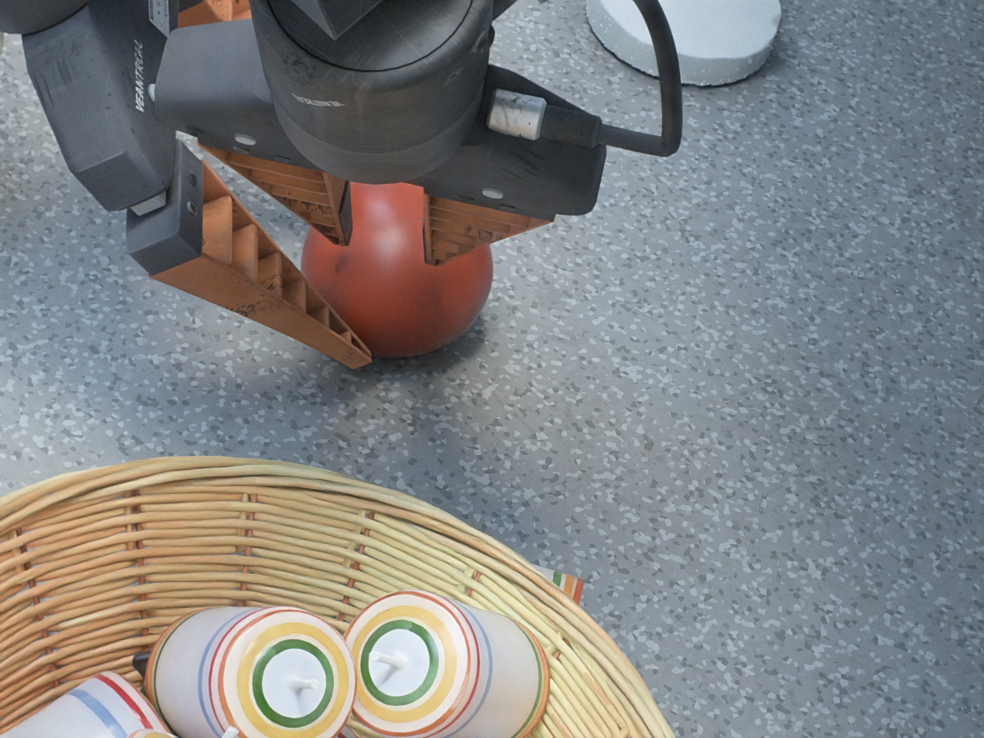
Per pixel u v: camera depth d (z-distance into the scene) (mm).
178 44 648
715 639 784
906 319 909
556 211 662
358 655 648
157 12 733
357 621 652
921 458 860
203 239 742
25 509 678
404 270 804
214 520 705
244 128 646
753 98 984
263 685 624
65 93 696
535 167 634
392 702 641
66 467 780
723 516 822
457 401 834
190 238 711
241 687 622
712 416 854
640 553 803
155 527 701
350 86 540
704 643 782
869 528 831
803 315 900
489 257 826
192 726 647
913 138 987
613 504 816
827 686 779
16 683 688
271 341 837
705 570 803
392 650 644
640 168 940
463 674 637
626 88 972
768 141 967
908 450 861
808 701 774
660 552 805
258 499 708
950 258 939
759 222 931
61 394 801
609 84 972
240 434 804
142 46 716
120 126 693
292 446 805
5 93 897
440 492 804
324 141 588
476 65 566
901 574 819
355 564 712
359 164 603
